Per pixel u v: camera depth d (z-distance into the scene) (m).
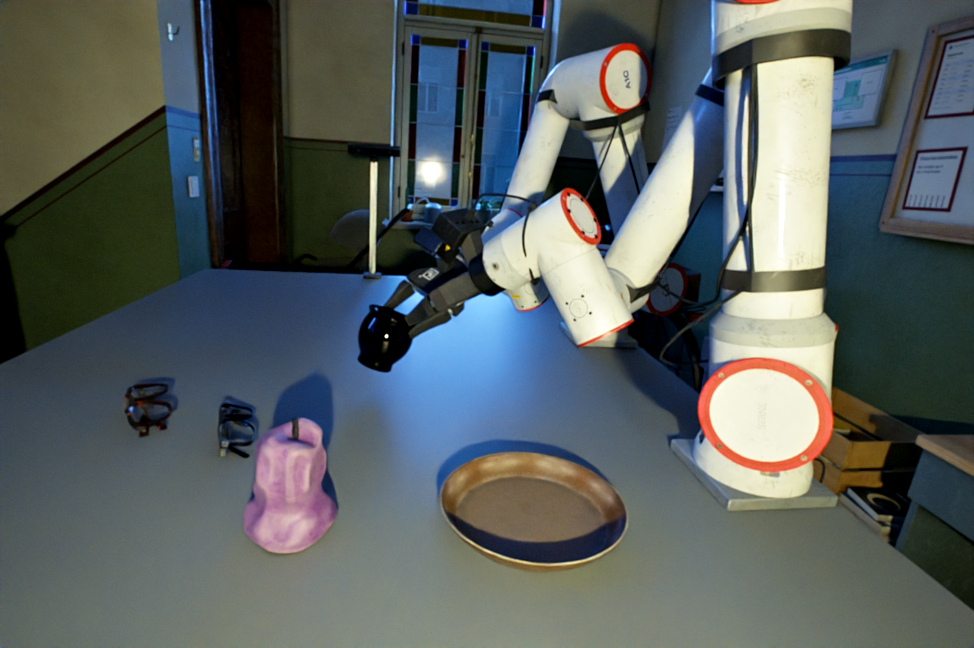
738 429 0.503
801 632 0.449
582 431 0.798
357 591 0.463
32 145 1.813
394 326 0.850
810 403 0.465
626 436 0.791
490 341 1.204
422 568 0.497
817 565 0.535
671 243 0.678
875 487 1.459
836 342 1.893
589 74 0.887
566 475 0.649
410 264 3.825
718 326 0.518
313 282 1.676
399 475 0.648
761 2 0.422
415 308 0.757
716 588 0.495
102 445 0.661
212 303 1.353
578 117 0.996
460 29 3.603
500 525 0.559
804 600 0.486
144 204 1.909
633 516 0.598
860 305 1.791
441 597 0.463
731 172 0.488
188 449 0.668
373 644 0.411
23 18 1.699
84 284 1.968
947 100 1.487
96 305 1.995
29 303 1.966
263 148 3.147
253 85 3.041
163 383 0.803
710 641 0.435
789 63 0.434
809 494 0.636
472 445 0.734
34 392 0.789
